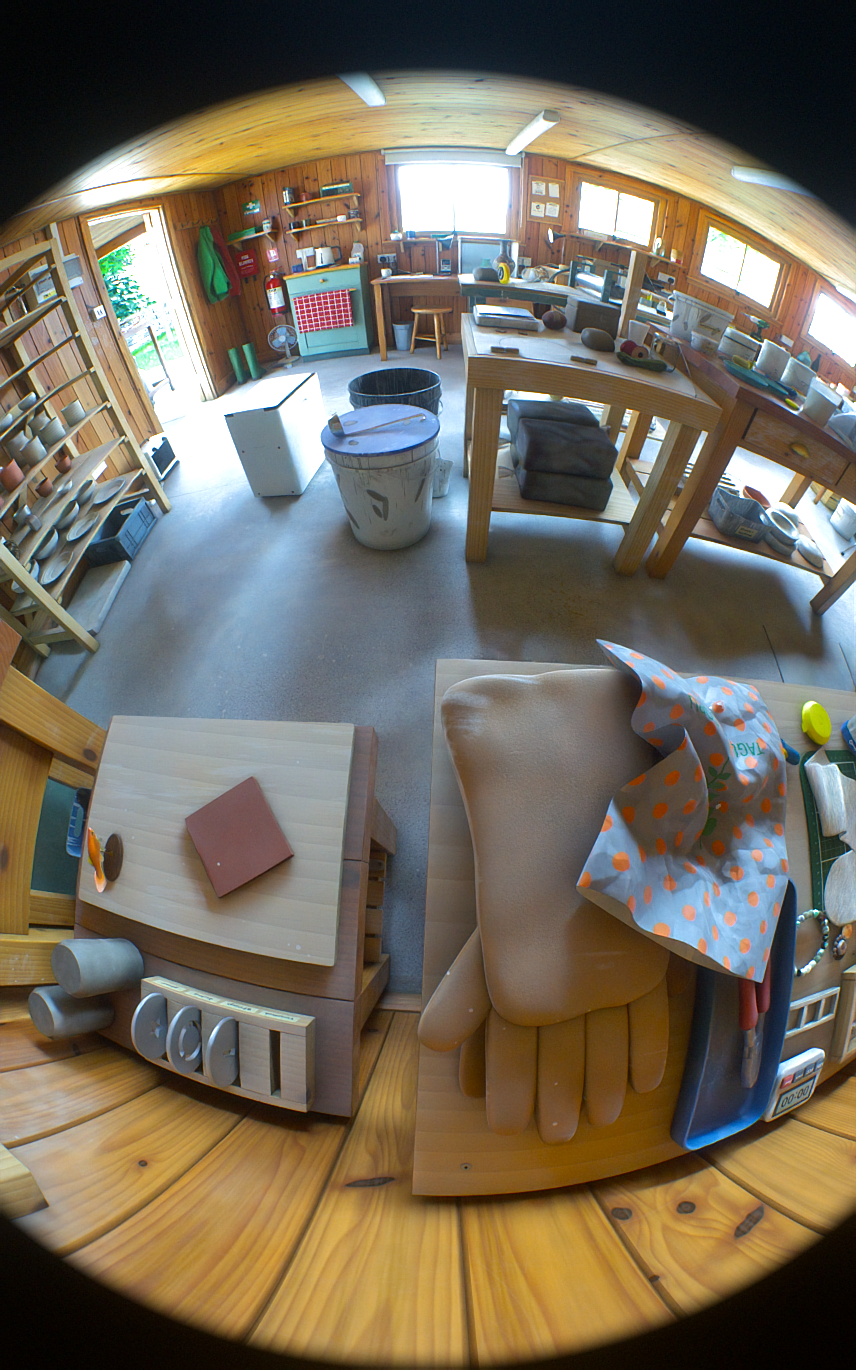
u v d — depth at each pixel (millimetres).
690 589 1327
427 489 1223
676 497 1276
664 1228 71
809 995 198
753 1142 128
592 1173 159
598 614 1273
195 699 1184
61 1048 229
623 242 1241
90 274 553
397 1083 402
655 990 202
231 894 374
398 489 1140
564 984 199
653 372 710
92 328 855
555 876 223
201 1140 190
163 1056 276
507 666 337
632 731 257
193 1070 271
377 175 902
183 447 1946
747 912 210
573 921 215
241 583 1373
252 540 1470
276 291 1863
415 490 1176
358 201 1161
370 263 1789
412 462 1053
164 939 360
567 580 1333
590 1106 173
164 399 2554
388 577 1349
